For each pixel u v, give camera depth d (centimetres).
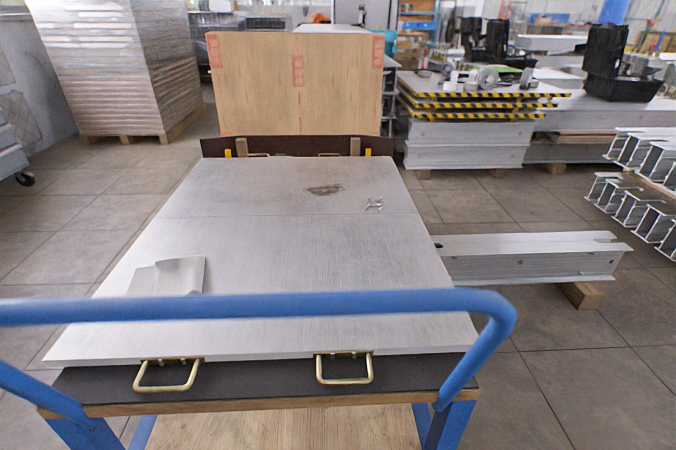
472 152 275.8
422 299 36.0
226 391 62.2
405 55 766.5
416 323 73.6
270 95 176.2
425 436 90.5
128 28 290.6
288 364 67.2
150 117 331.6
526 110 264.9
